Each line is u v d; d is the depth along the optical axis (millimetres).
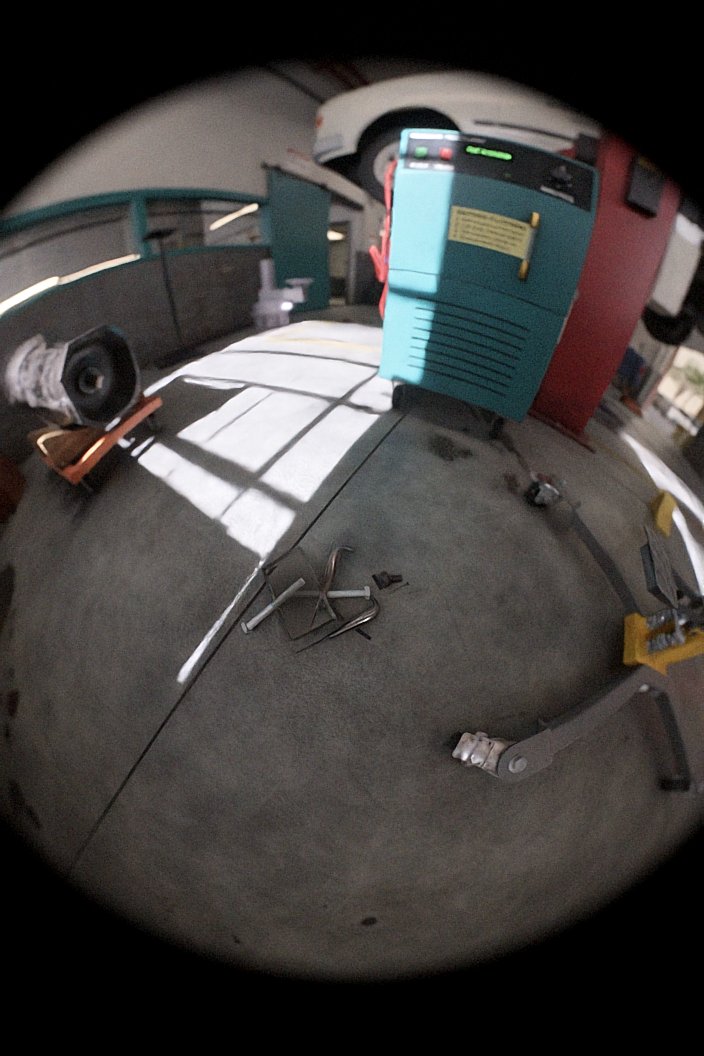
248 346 1531
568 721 192
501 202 171
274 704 308
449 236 299
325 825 176
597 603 399
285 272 2248
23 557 365
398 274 432
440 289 428
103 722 205
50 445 358
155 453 683
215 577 437
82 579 381
